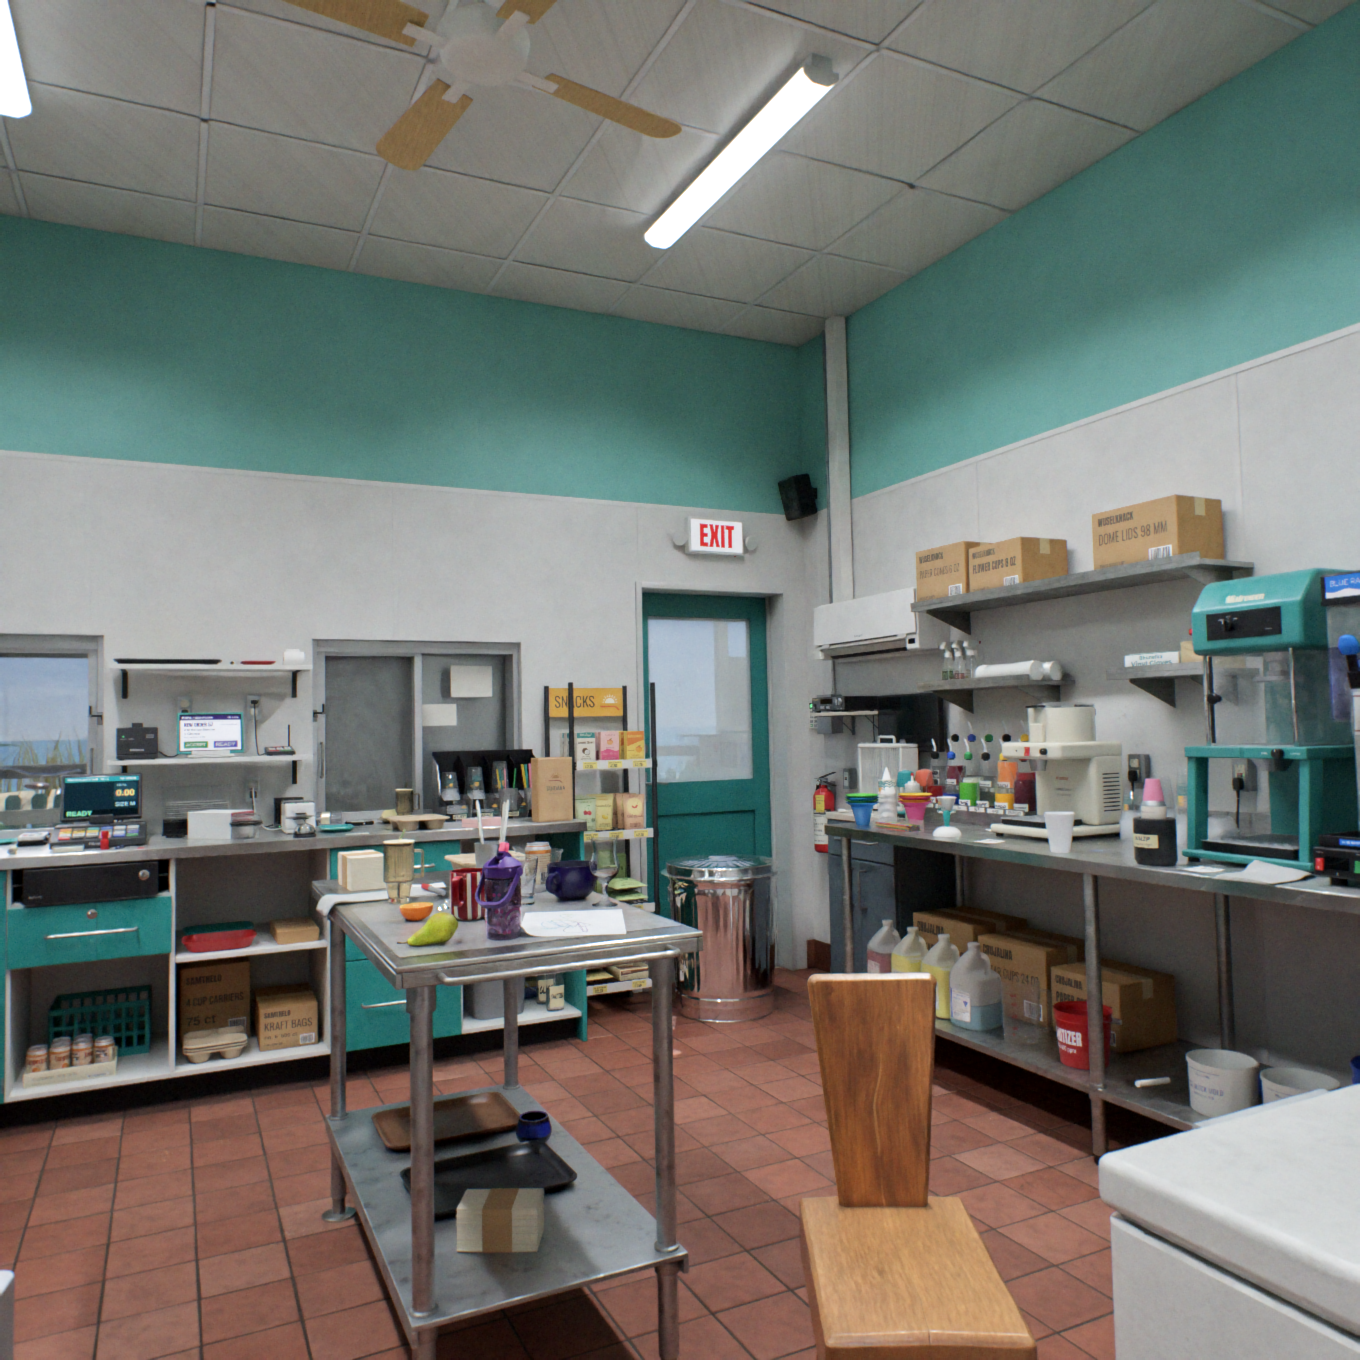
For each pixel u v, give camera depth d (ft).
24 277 13.606
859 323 17.237
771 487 18.494
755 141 11.703
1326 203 10.266
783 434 18.663
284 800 14.517
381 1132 8.796
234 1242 8.842
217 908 14.184
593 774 16.734
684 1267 6.814
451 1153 8.506
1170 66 10.961
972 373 14.800
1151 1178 3.444
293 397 15.005
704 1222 9.027
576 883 8.100
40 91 10.987
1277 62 10.725
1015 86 11.249
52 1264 8.537
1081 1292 7.805
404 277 15.668
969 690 14.698
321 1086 12.713
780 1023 14.994
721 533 17.812
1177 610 11.779
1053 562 12.989
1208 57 10.823
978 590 13.503
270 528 14.779
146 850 12.027
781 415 18.666
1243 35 10.483
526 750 16.142
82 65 10.579
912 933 13.153
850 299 16.824
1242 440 11.069
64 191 13.005
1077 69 10.982
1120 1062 10.752
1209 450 11.421
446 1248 6.947
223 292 14.664
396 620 15.479
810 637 18.542
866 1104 6.141
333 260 15.055
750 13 10.008
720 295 16.567
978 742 14.678
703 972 15.103
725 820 18.383
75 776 12.860
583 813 15.418
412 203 13.476
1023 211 13.921
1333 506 10.200
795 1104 11.781
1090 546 12.897
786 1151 10.488
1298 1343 2.974
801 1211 6.058
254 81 10.893
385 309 15.652
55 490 13.638
